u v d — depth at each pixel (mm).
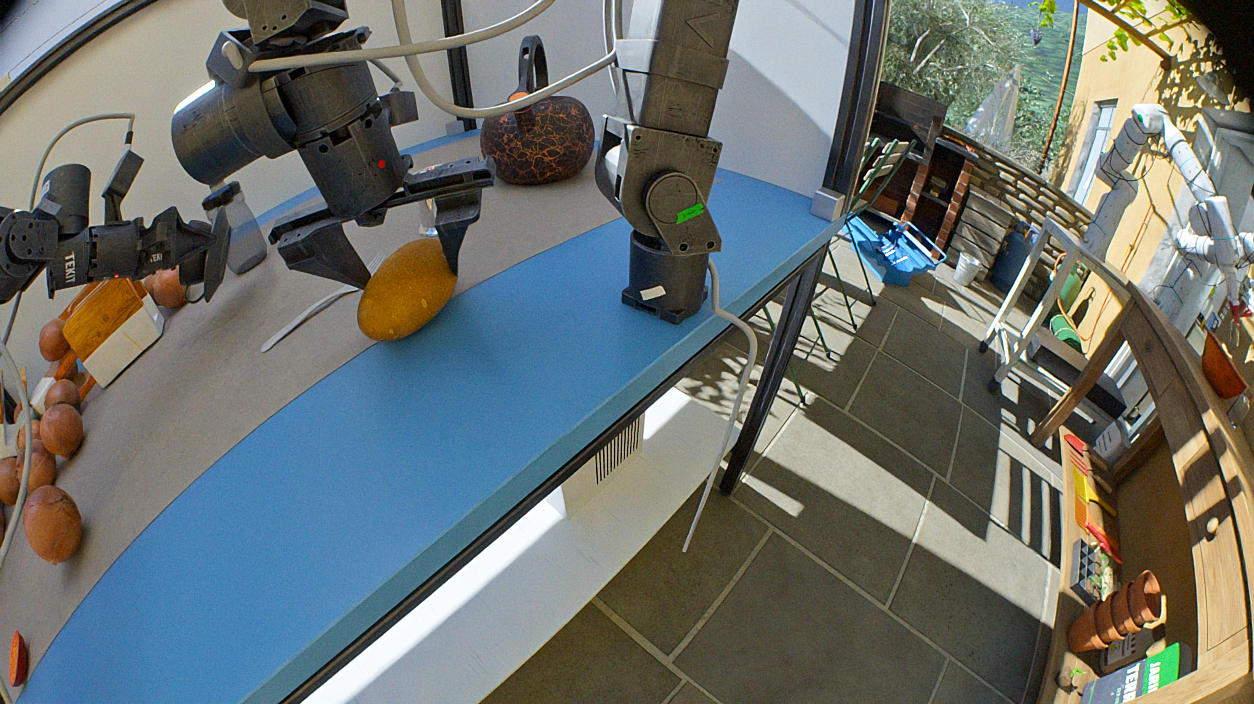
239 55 85
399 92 205
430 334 310
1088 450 883
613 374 275
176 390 288
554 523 813
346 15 127
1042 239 990
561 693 790
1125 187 468
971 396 1341
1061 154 2144
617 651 852
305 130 143
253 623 160
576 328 308
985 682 664
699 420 977
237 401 271
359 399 267
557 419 251
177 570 171
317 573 184
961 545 938
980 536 946
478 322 317
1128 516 695
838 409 1304
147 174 390
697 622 891
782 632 856
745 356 1471
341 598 176
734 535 1029
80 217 124
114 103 221
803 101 433
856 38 294
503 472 227
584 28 555
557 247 397
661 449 925
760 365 1440
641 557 1000
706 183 227
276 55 108
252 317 359
